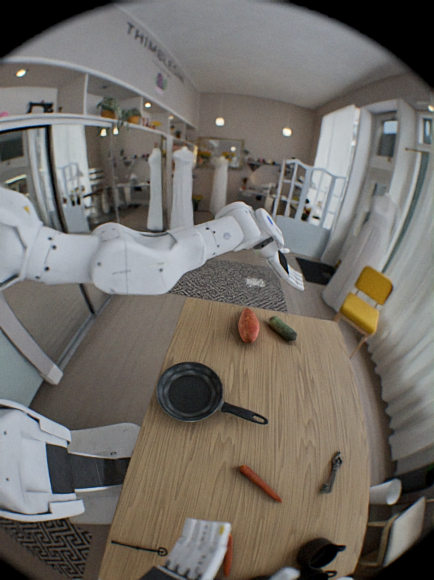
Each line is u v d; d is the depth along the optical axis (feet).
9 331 2.542
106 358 4.815
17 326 2.752
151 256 0.910
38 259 0.645
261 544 0.704
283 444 1.476
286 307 6.780
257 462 1.360
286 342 2.442
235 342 2.418
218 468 1.328
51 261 0.693
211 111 10.207
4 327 2.411
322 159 8.698
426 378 2.378
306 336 2.530
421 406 2.160
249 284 7.670
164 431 1.571
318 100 6.065
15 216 0.470
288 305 6.872
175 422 1.648
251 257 9.528
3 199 0.423
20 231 0.518
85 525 1.612
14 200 0.483
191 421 1.555
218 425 1.646
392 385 3.514
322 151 8.509
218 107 9.850
